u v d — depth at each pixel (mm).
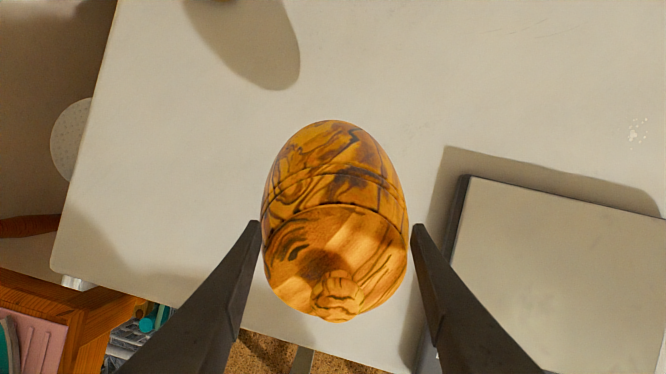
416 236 142
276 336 377
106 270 386
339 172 157
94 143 387
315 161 164
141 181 384
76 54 827
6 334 364
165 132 382
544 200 328
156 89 383
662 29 354
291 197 151
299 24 374
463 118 365
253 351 1116
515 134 362
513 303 329
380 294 157
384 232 143
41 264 890
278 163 186
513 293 329
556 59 360
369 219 140
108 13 886
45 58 754
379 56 370
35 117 768
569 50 359
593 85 358
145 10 384
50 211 874
